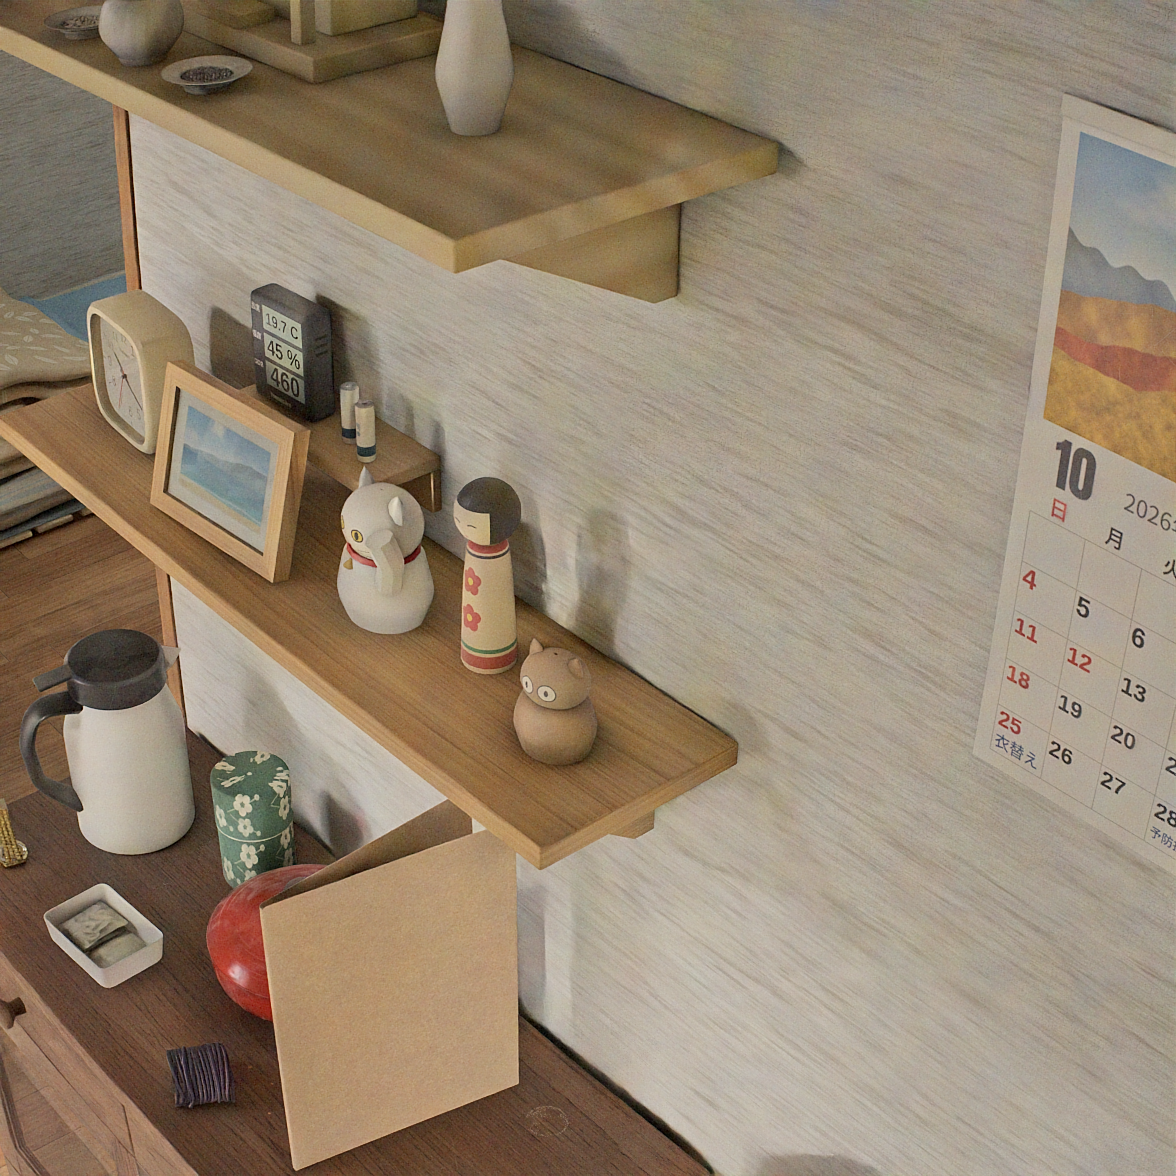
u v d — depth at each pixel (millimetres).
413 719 1476
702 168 1179
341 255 1650
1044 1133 1353
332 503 1733
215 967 1812
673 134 1222
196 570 1639
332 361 1663
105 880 1991
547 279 1448
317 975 1577
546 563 1577
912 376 1205
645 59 1284
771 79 1205
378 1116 1700
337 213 1154
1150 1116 1263
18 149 4843
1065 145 1047
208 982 1873
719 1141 1688
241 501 1639
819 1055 1529
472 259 1089
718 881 1550
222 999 1855
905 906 1386
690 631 1465
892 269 1186
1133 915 1216
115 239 5164
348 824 2015
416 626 1576
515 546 1602
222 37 1362
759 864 1501
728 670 1447
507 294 1491
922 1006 1410
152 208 1882
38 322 4512
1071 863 1244
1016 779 1244
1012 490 1175
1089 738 1185
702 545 1419
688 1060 1678
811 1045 1532
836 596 1329
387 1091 1690
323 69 1293
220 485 1655
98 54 1359
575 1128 1733
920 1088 1445
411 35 1330
